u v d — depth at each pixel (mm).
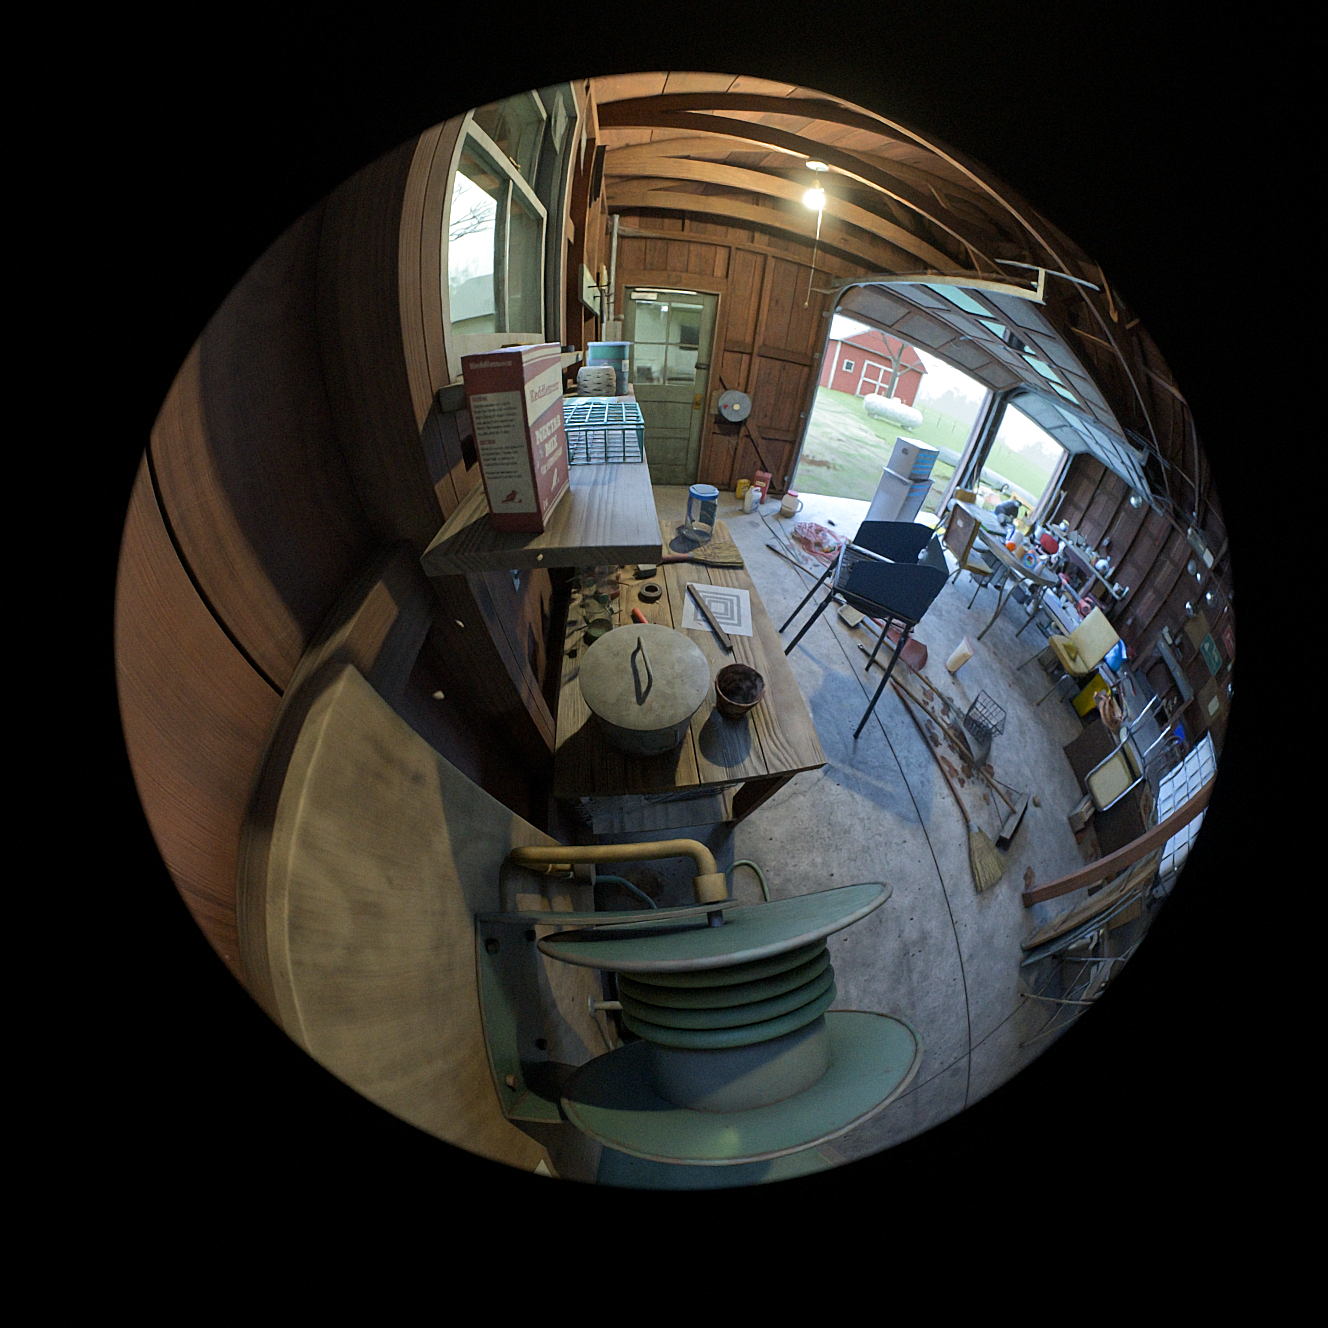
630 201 1060
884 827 1280
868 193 953
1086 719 1668
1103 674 2114
